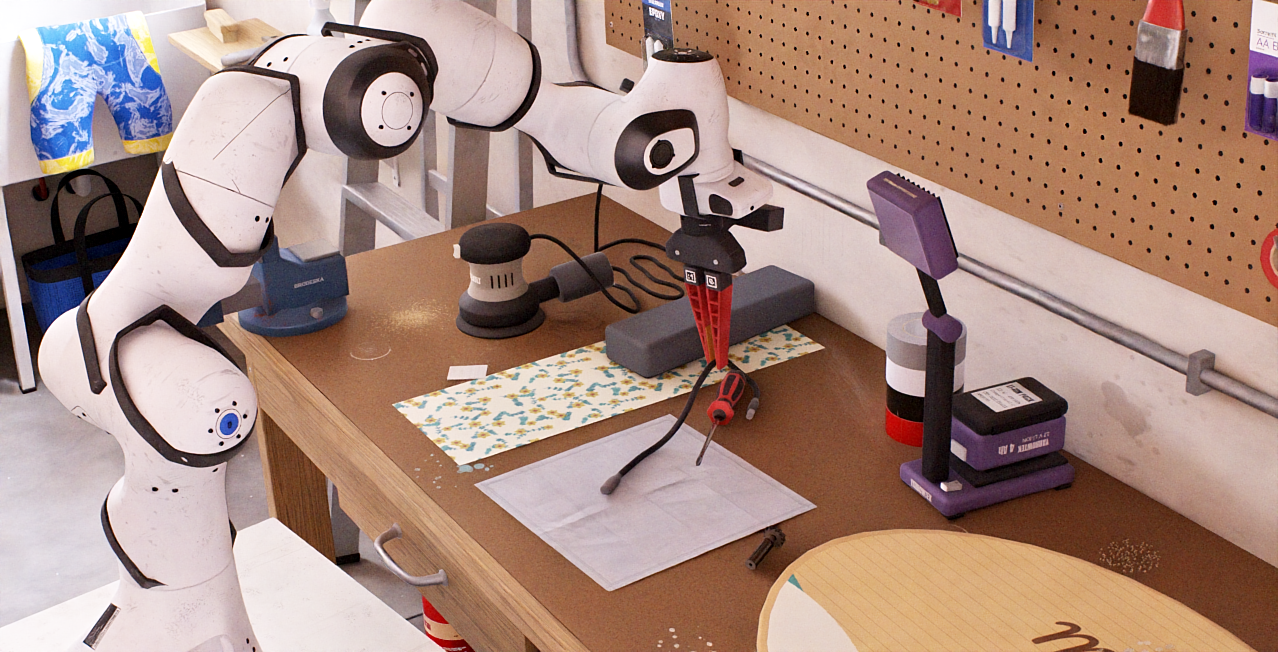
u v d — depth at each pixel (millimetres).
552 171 2024
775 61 2334
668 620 1810
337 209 4044
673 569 1893
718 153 1988
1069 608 1682
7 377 4498
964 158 2055
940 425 1934
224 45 3972
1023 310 2074
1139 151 1813
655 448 2114
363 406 2274
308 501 2781
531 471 2096
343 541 3588
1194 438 1889
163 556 1668
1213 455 1871
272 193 1630
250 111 1601
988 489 1953
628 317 2467
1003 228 2066
